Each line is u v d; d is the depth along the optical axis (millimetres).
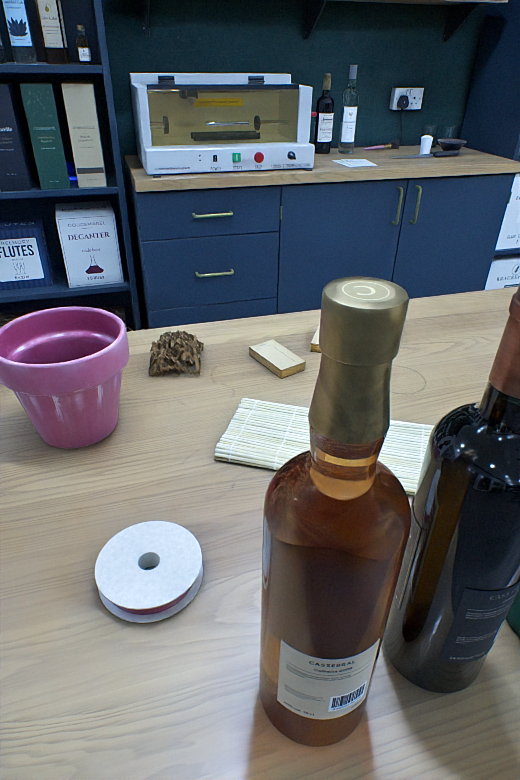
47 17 1644
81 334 631
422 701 370
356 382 211
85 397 549
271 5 2061
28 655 394
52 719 357
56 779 327
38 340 616
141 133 1823
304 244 2108
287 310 2250
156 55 2040
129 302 2507
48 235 2242
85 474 560
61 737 347
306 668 291
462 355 791
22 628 412
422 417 656
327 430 226
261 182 1906
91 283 2142
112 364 547
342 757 340
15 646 399
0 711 360
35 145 1813
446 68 2386
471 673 361
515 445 267
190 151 1830
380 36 2235
